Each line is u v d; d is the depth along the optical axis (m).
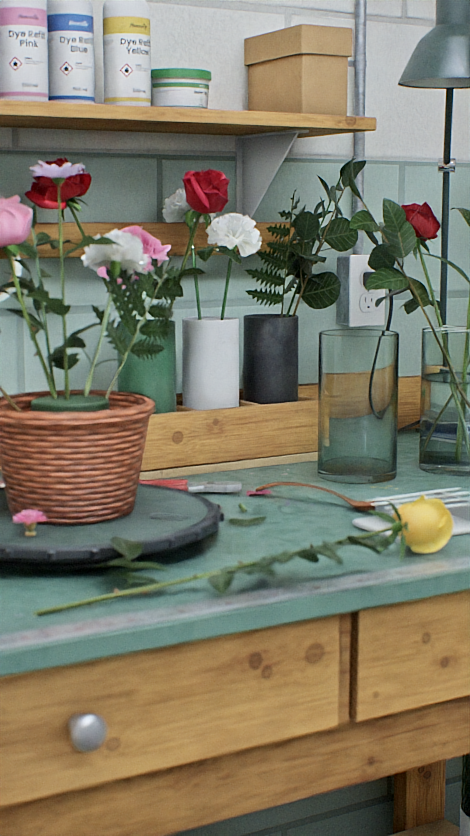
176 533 1.310
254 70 1.898
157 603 1.184
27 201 1.791
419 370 2.184
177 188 1.907
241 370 2.005
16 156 1.774
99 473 1.339
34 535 1.307
